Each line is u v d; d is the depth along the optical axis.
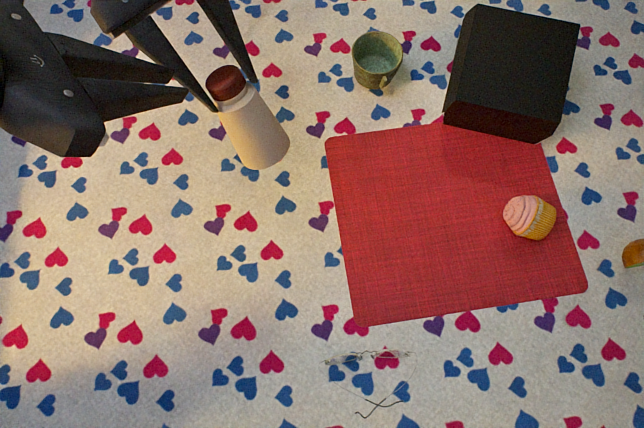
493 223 0.677
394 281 0.648
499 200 0.689
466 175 0.702
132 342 0.620
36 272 0.650
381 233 0.671
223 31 0.429
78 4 0.803
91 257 0.658
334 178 0.699
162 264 0.655
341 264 0.657
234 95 0.442
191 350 0.618
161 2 0.401
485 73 0.654
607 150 0.719
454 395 0.602
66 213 0.679
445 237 0.670
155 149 0.714
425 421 0.591
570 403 0.599
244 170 0.703
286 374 0.609
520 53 0.655
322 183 0.697
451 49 0.778
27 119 0.268
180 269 0.653
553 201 0.689
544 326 0.631
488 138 0.723
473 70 0.655
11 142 0.716
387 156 0.711
